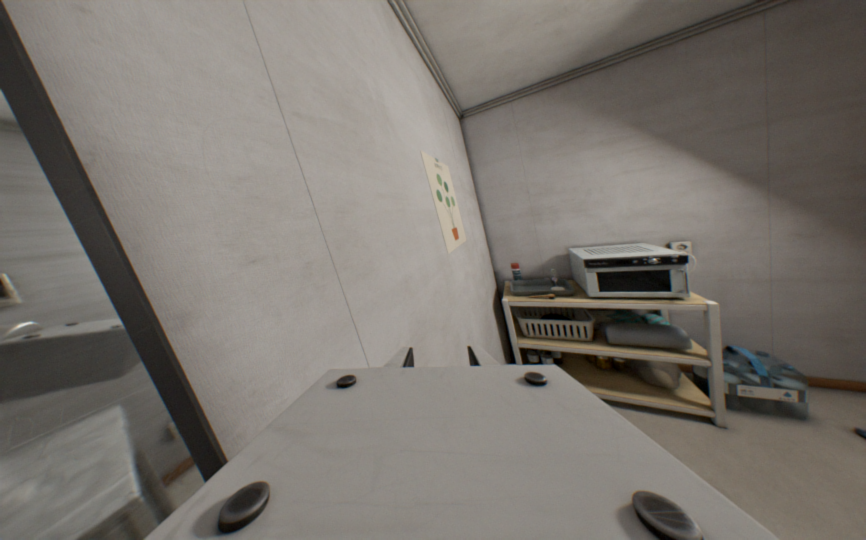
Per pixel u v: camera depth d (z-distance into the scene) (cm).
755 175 96.3
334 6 36.5
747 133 94.3
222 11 20.1
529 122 124.5
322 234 25.6
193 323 14.6
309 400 6.0
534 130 124.5
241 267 17.7
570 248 128.6
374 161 38.9
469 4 67.4
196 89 17.2
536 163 128.1
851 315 95.2
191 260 15.1
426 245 53.3
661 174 108.1
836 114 84.5
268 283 19.3
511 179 135.5
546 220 133.3
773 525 65.7
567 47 92.8
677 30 92.8
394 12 63.7
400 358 11.3
